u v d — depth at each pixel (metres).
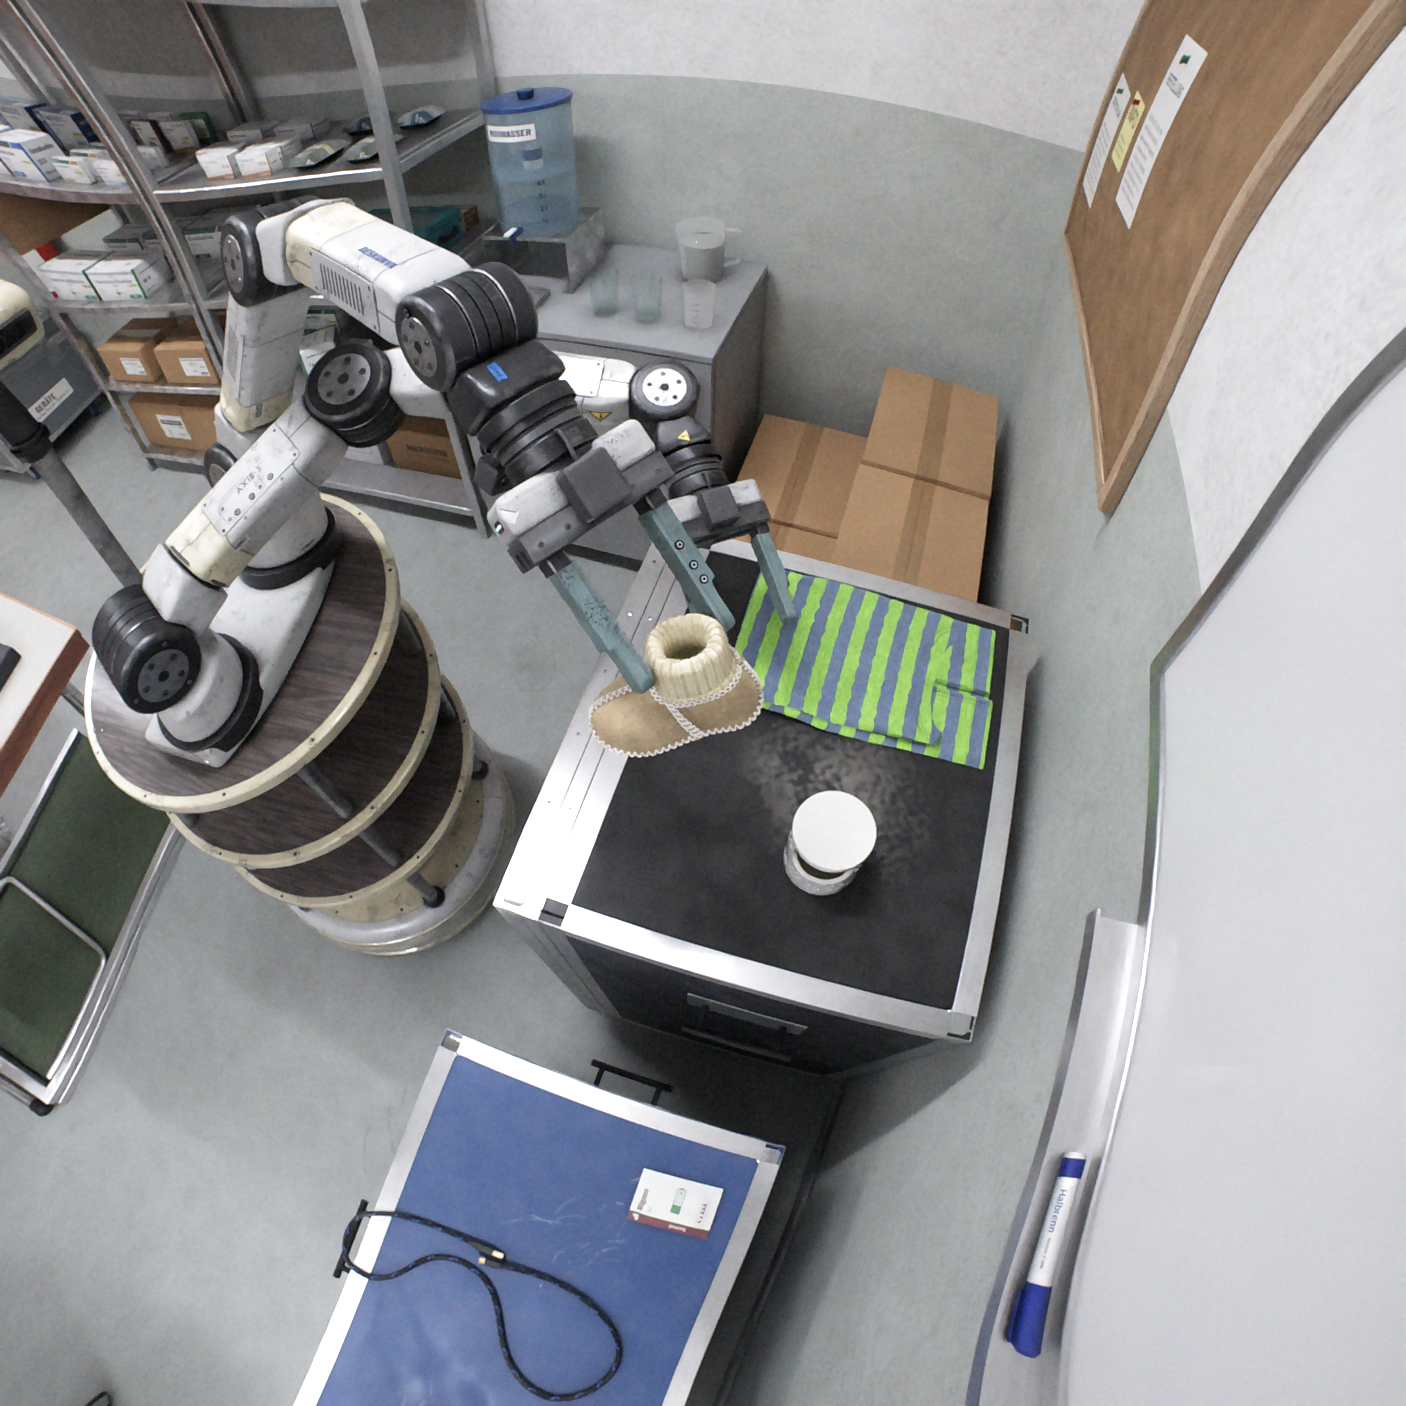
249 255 0.538
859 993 0.740
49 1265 1.226
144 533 2.388
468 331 0.429
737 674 0.521
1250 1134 0.263
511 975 1.638
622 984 1.011
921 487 1.508
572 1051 1.553
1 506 2.575
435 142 1.313
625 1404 0.723
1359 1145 0.214
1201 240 0.547
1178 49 0.698
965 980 0.741
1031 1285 0.343
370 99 1.088
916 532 1.444
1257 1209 0.244
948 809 0.840
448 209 1.615
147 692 0.740
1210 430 0.545
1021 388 1.668
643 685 0.502
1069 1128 0.407
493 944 1.674
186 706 0.809
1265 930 0.315
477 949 1.667
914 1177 0.779
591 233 1.587
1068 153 1.170
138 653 0.702
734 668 0.525
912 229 1.494
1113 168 0.887
